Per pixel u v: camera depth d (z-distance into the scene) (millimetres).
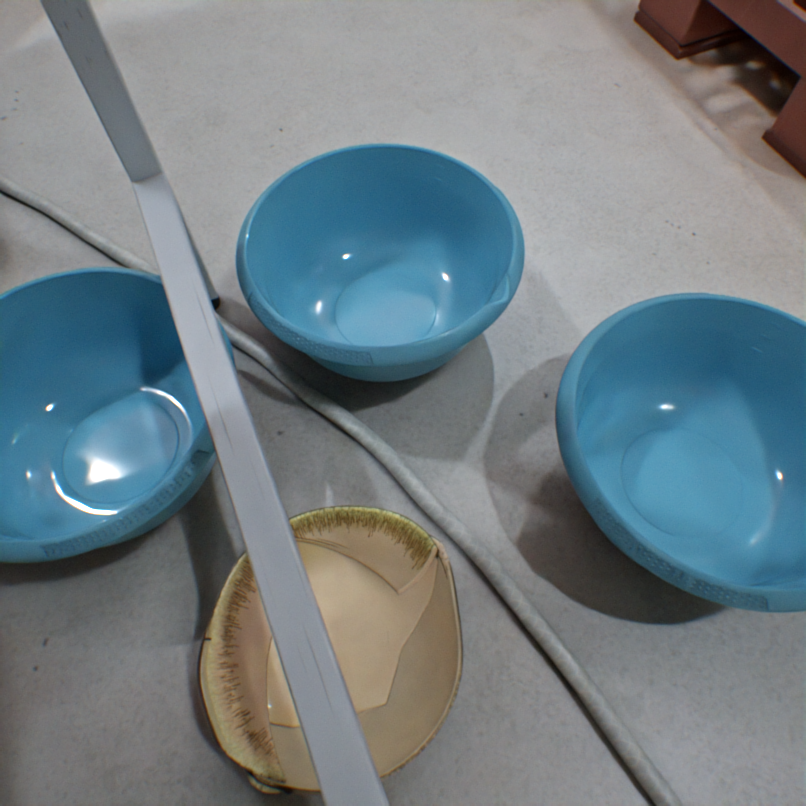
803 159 888
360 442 689
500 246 702
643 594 617
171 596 621
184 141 954
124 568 635
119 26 1106
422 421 714
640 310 621
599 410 696
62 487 677
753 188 891
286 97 1003
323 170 745
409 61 1046
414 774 545
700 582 493
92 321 698
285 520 436
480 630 602
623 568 630
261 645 579
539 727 561
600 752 551
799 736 556
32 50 1073
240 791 540
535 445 698
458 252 799
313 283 802
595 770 545
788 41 845
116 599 620
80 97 1009
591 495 530
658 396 715
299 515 592
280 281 751
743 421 696
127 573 633
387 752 515
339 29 1094
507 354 758
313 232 788
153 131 966
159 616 612
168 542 648
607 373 666
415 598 596
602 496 525
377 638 595
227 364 498
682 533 643
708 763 546
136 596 622
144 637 603
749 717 563
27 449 691
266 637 585
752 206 874
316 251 805
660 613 608
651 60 1040
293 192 735
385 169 763
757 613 607
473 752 552
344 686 387
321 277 809
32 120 982
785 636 597
